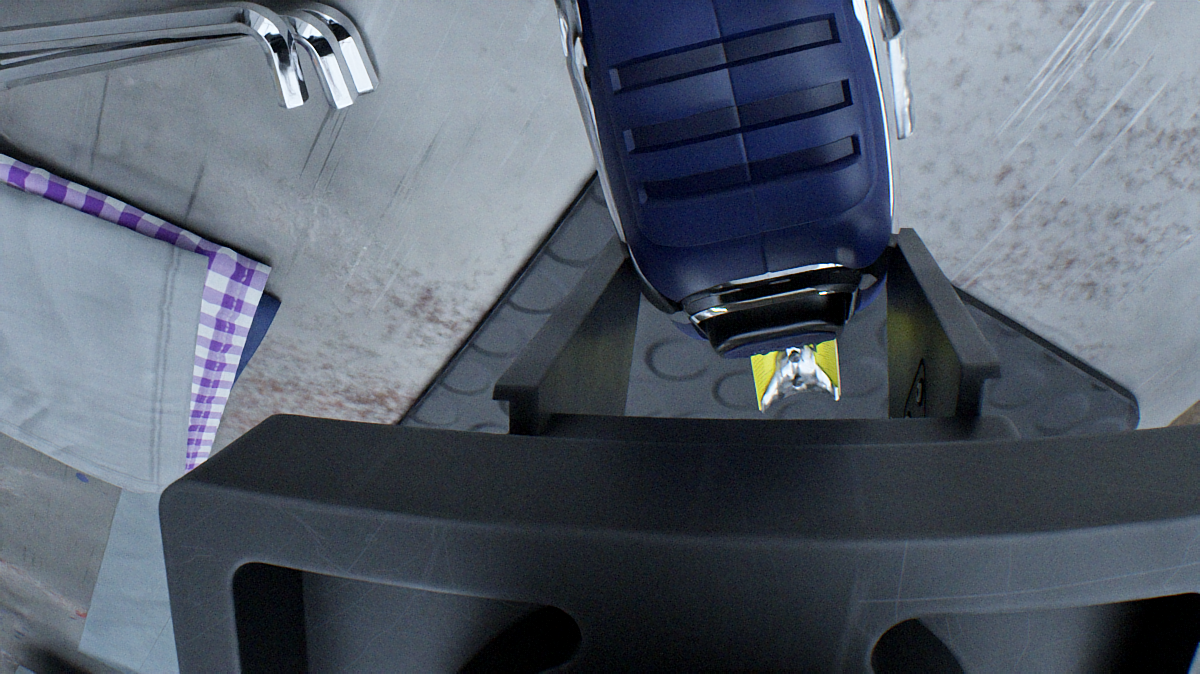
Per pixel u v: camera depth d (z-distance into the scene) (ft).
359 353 1.034
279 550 0.262
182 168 0.954
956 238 0.677
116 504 1.527
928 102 0.623
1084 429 0.716
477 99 0.779
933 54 0.600
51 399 1.235
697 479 0.240
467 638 0.285
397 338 0.997
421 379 1.026
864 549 0.189
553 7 0.703
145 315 1.035
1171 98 0.522
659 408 0.907
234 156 0.917
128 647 2.077
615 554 0.218
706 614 0.208
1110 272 0.626
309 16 0.748
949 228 0.675
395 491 0.257
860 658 0.189
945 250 0.688
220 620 0.274
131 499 1.483
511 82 0.757
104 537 1.648
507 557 0.231
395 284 0.947
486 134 0.797
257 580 0.284
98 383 1.160
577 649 0.228
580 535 0.222
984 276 0.685
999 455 0.210
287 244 0.967
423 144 0.827
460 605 0.286
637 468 0.253
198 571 0.276
